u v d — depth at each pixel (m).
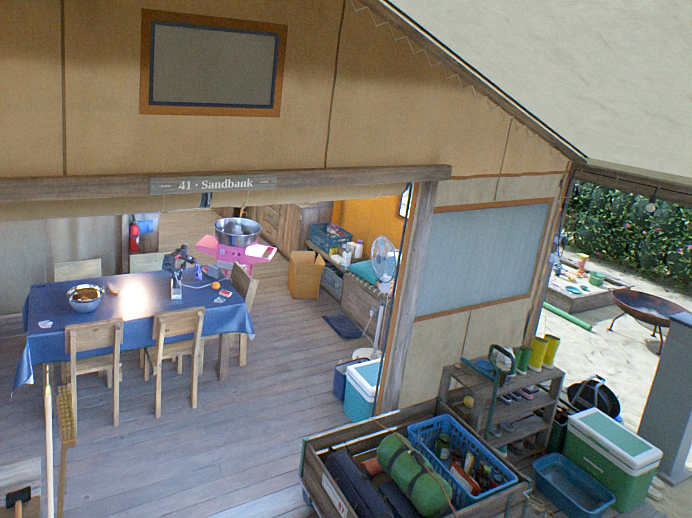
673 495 3.050
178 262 5.905
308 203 5.884
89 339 3.010
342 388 3.583
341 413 3.499
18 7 1.656
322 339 4.450
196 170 2.091
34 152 1.790
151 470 2.895
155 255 4.114
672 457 3.133
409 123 2.534
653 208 2.799
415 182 2.655
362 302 4.665
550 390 3.175
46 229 4.403
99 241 4.650
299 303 5.111
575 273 6.036
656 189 2.791
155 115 1.949
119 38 1.807
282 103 2.181
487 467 2.390
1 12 1.632
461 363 3.111
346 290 4.919
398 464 2.384
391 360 2.957
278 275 5.752
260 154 2.193
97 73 1.806
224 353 3.706
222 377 3.758
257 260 4.565
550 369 3.123
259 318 4.741
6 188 1.702
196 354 3.361
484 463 2.526
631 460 2.802
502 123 2.838
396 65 2.390
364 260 5.102
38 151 1.793
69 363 3.165
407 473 2.333
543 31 1.910
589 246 6.978
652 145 2.581
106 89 1.833
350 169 2.336
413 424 2.710
